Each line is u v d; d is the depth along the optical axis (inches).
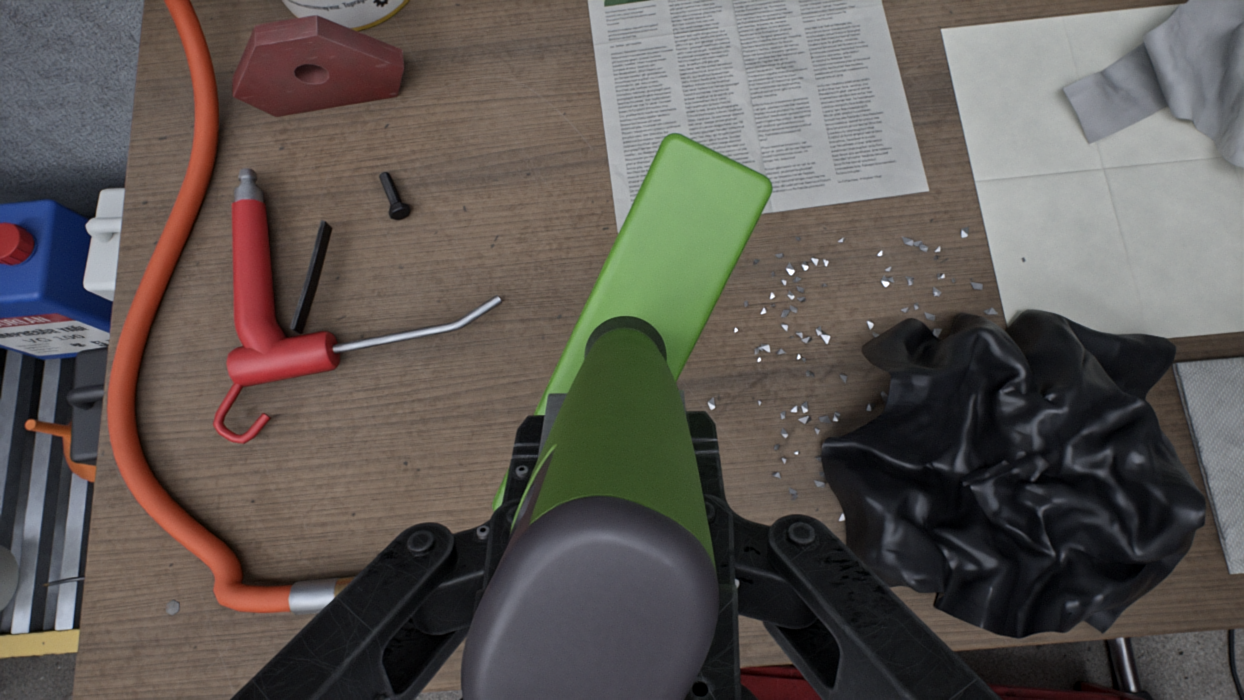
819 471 18.15
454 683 17.38
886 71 20.81
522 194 20.49
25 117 34.32
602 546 2.83
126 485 19.01
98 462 19.21
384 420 19.07
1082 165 19.77
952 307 19.02
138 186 21.21
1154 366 17.74
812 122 20.53
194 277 20.39
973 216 19.61
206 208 20.91
